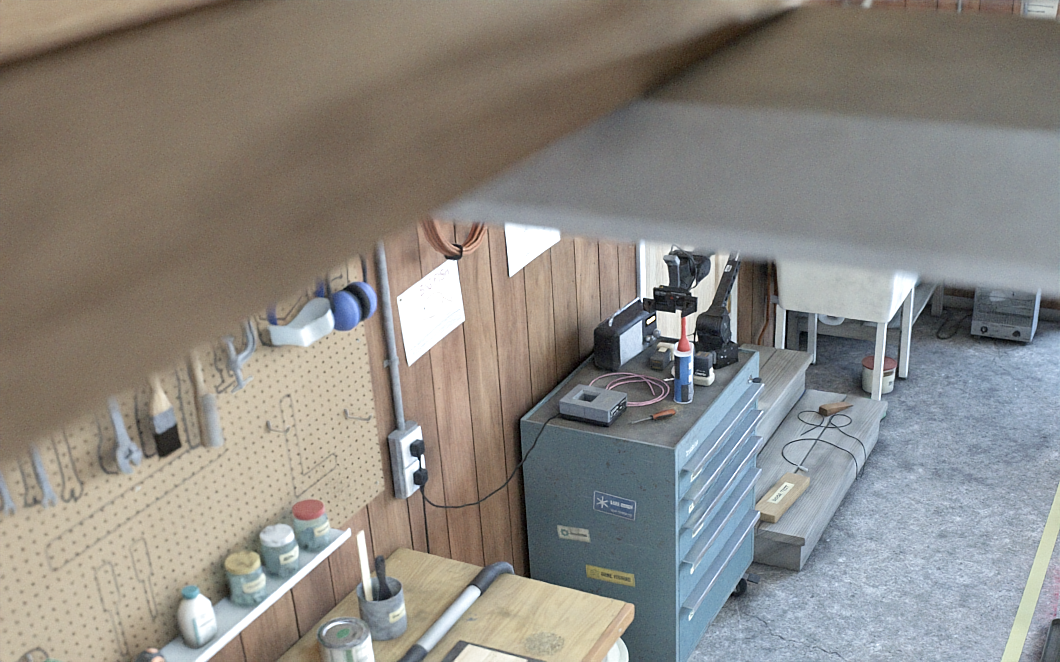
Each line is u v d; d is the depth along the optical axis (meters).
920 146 1.039
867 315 5.299
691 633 3.987
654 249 4.523
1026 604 4.351
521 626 3.004
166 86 0.636
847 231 1.045
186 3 0.680
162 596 2.512
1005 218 1.000
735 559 4.272
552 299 3.874
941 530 4.783
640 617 3.888
